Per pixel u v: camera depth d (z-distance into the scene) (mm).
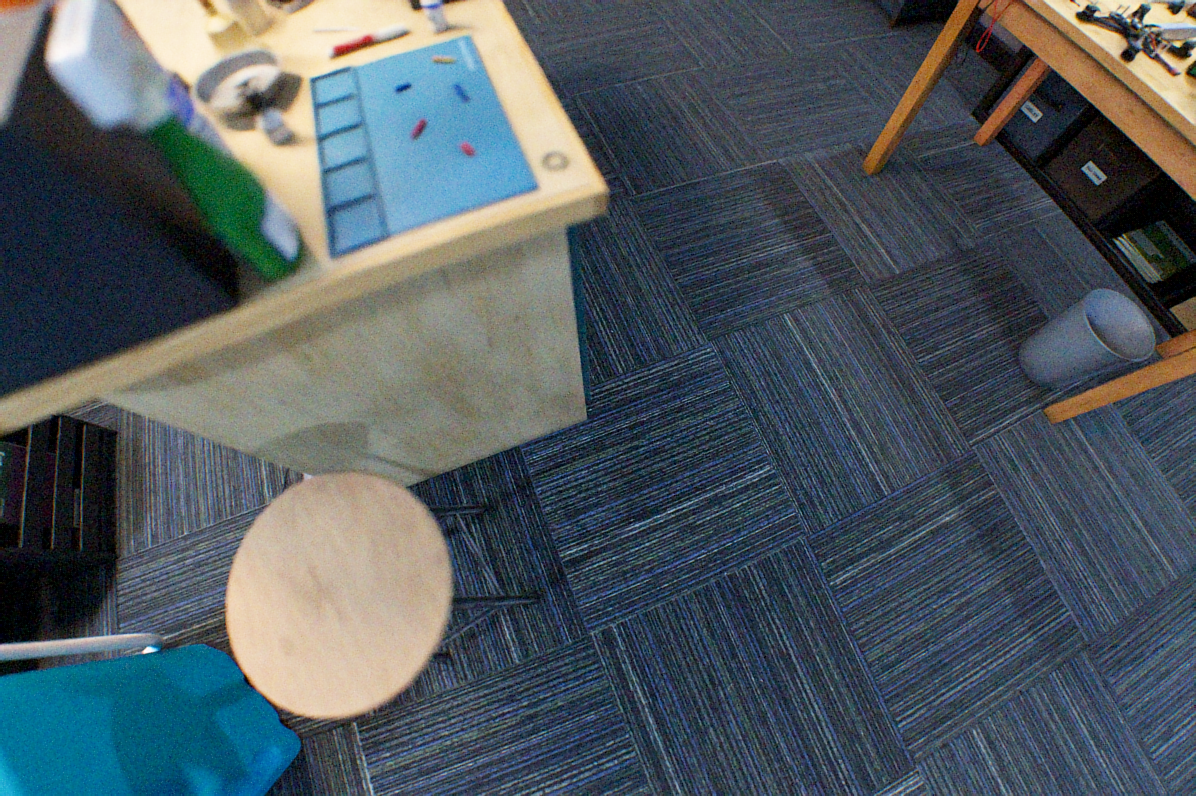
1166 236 1493
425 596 555
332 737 969
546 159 476
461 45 554
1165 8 928
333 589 554
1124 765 945
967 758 962
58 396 387
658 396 1302
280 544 572
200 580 1088
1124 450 1254
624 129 1703
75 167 255
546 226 478
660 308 1406
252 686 1002
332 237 436
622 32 1961
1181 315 1378
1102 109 907
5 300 295
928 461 1239
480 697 1015
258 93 443
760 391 1311
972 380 1335
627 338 1367
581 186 463
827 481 1217
